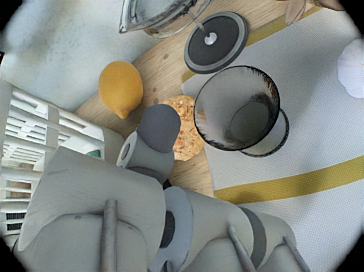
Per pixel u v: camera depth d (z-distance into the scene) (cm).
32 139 34.8
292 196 16.2
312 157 15.8
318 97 16.2
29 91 37.5
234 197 19.4
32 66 31.3
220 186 20.6
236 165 19.9
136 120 31.7
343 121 14.7
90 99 43.8
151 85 30.9
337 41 15.6
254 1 21.9
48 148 19.5
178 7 13.6
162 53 30.7
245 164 19.4
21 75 32.5
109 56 33.9
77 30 27.1
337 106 15.1
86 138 24.8
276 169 17.5
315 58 16.8
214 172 21.3
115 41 30.9
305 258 14.4
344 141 14.4
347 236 12.7
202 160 22.7
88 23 26.4
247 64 21.1
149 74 31.8
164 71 29.6
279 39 19.2
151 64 31.9
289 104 17.7
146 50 34.4
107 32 28.8
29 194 65.2
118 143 30.6
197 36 25.4
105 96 27.0
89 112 42.9
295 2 15.2
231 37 22.0
